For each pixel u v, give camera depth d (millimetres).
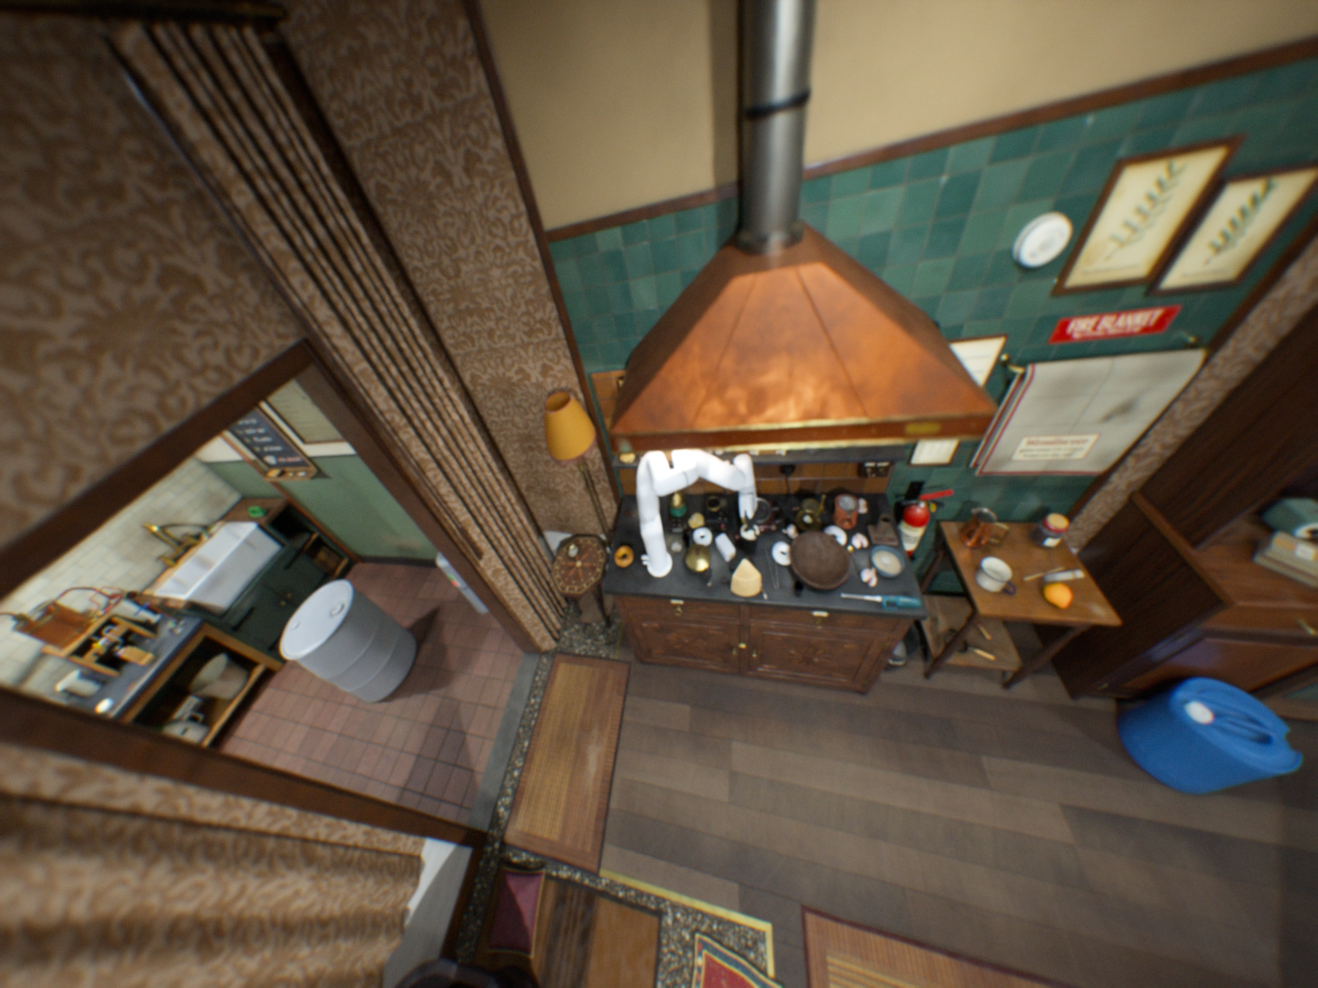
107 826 797
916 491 1736
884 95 964
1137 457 1431
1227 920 1345
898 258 1178
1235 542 1310
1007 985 1363
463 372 1851
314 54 1158
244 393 1044
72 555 2440
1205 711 1436
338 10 1079
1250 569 1251
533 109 1133
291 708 2828
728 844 1780
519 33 1032
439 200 1355
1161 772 1563
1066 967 1361
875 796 1767
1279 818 1458
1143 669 1555
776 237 1014
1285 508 1273
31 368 730
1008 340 1261
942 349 1033
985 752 1774
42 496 739
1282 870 1384
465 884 1857
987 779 1715
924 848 1626
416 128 1227
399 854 1500
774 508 1812
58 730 749
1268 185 918
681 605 1792
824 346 979
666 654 2221
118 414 832
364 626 2439
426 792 2236
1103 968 1342
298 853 1141
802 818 1778
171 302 914
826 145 1048
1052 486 1579
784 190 956
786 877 1667
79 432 782
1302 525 1238
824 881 1633
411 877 1515
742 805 1859
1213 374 1207
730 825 1822
